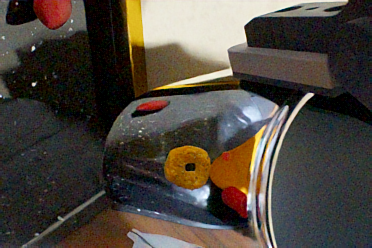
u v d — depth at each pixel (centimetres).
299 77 8.7
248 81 10.9
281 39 9.5
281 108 9.6
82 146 29.7
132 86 34.9
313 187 15.8
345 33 7.1
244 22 29.6
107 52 35.4
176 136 11.6
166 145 11.8
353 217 13.9
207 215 10.1
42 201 24.1
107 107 37.8
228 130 10.1
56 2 26.6
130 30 33.1
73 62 31.8
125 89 35.4
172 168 11.3
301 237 15.1
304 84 8.7
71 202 23.9
